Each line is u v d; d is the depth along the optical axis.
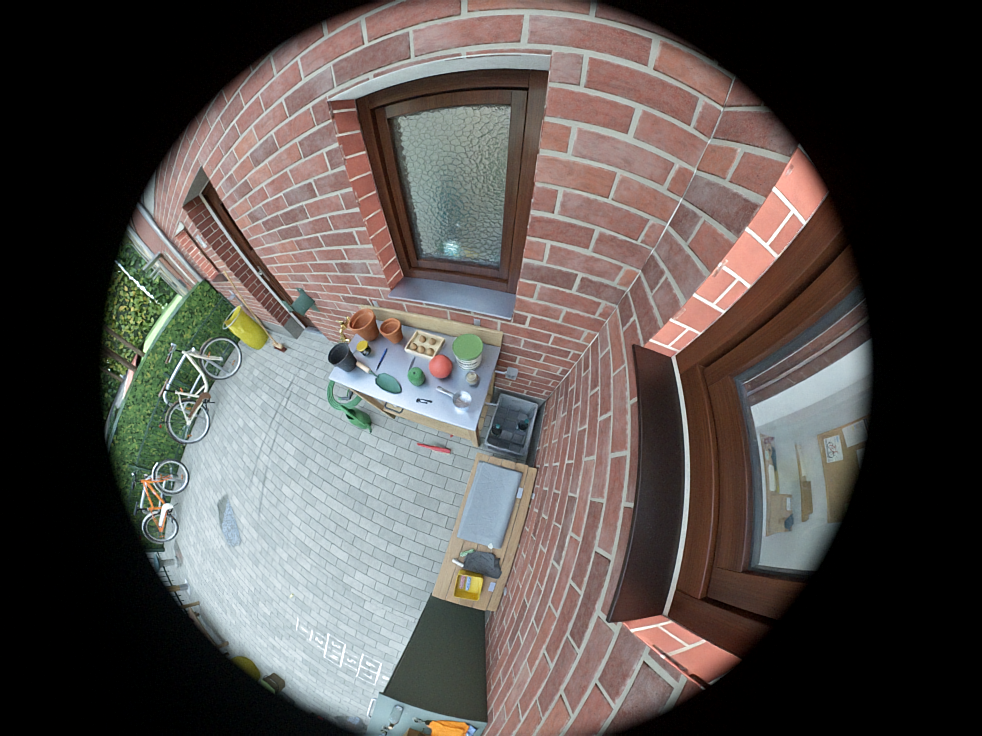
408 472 1.463
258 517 1.036
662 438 0.313
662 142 0.179
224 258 0.868
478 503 0.996
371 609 0.842
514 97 0.246
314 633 0.565
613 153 0.250
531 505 0.976
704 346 0.301
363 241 0.639
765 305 0.148
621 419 0.454
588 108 0.184
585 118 0.205
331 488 1.329
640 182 0.279
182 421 1.103
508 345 1.019
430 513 1.315
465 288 0.875
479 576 0.753
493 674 0.300
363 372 0.933
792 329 0.104
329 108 0.195
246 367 1.879
